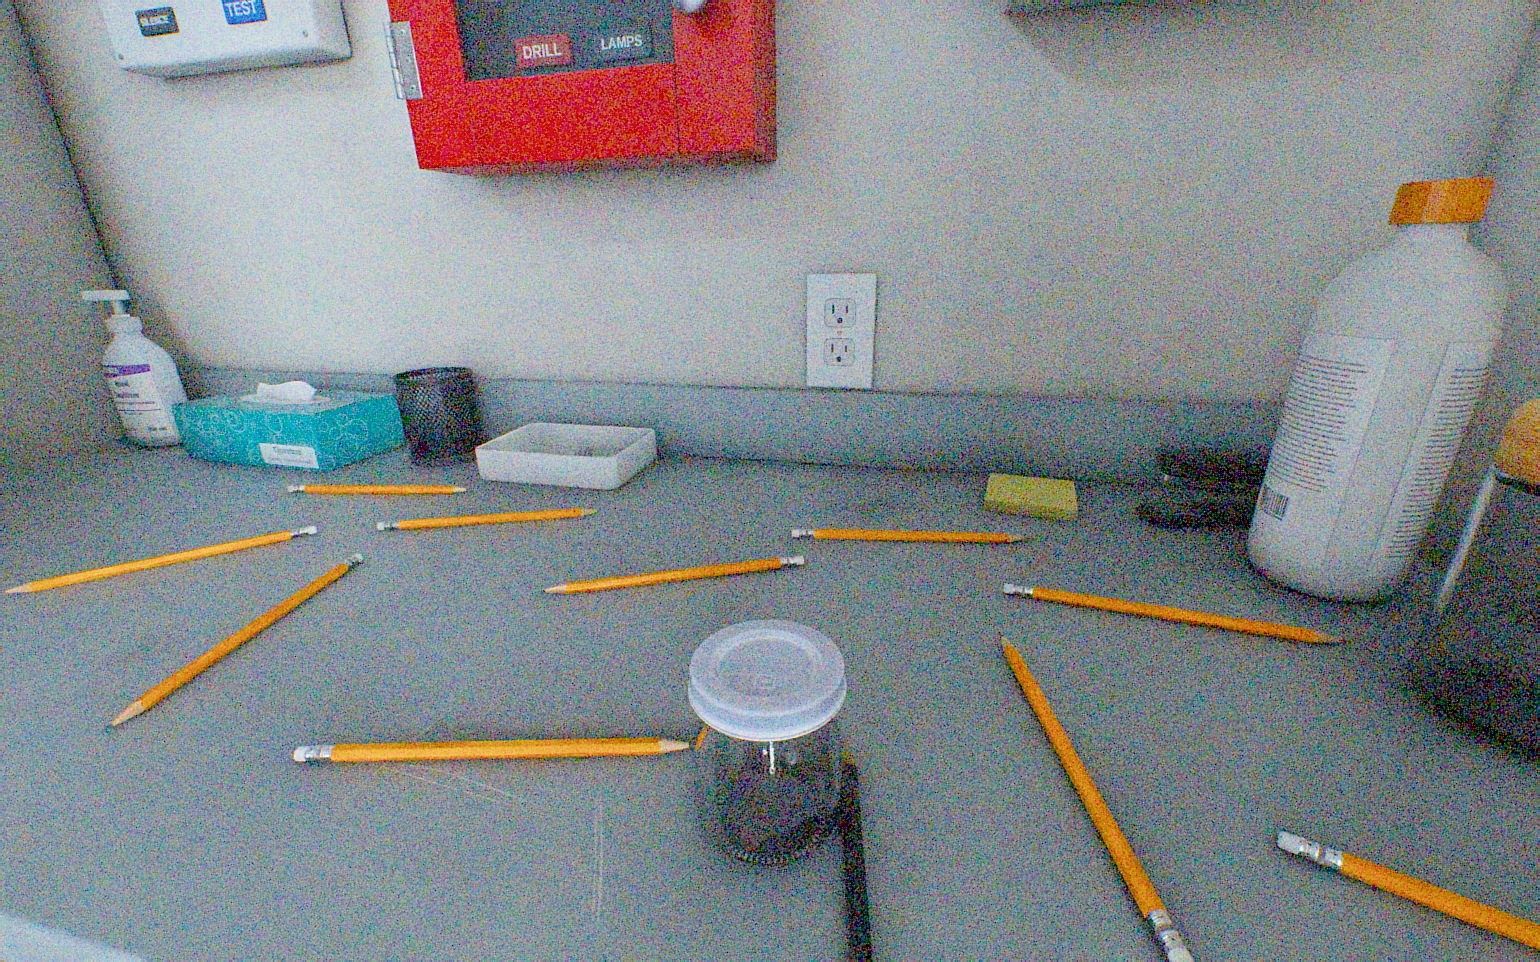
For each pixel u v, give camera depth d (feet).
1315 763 0.935
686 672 1.164
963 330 2.037
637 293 2.264
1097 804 0.845
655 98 1.761
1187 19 1.638
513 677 1.160
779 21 1.863
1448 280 1.117
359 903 0.761
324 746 0.972
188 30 2.177
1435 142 1.603
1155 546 1.607
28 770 0.969
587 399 2.404
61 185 2.647
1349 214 1.695
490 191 2.266
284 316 2.686
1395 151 1.627
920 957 0.691
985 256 1.946
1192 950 0.693
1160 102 1.710
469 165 1.963
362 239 2.463
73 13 2.430
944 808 0.873
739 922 0.731
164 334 2.890
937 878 0.777
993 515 1.809
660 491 2.038
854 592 1.422
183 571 1.578
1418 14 1.530
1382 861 0.787
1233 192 1.740
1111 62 1.706
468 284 2.418
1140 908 0.728
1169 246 1.820
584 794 0.907
